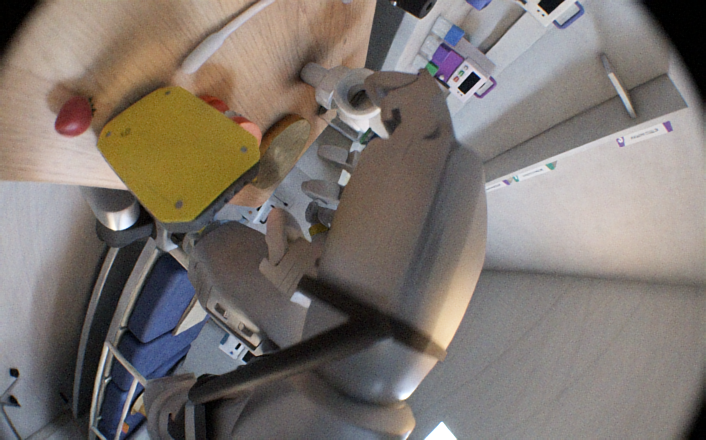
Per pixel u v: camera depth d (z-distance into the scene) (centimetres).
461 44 46.8
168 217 8.8
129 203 28.9
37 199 32.4
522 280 162.0
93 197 23.7
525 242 134.2
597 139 33.2
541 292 135.2
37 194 31.6
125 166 8.3
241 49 14.0
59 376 62.8
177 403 9.6
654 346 30.7
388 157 5.8
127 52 6.0
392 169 5.5
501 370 127.4
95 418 57.3
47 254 45.9
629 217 47.7
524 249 141.0
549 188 84.3
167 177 9.2
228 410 7.2
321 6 15.5
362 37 27.4
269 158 33.0
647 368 29.8
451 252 5.0
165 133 9.7
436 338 5.9
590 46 19.9
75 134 5.5
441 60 40.8
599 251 77.4
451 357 183.7
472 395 134.3
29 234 32.6
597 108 33.8
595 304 83.8
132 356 64.2
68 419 63.2
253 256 39.1
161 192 8.9
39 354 44.2
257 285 35.8
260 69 18.2
